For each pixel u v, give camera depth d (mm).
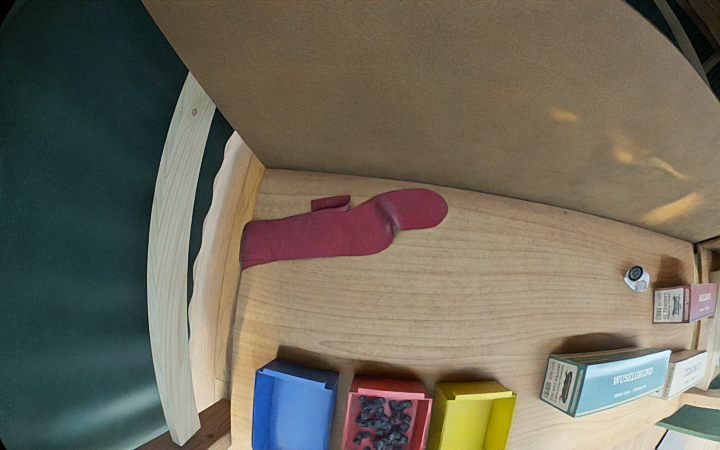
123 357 260
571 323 377
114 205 253
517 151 291
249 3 132
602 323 374
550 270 399
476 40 156
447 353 371
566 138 239
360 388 291
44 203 124
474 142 294
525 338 373
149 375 316
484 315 383
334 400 332
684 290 282
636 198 310
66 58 94
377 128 297
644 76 114
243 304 384
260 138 339
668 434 341
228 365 476
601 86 152
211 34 155
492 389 318
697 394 228
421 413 313
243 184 569
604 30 100
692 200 235
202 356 478
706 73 594
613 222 420
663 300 344
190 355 476
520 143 274
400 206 419
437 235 411
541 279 395
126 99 234
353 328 379
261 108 270
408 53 182
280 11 144
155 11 111
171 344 262
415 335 377
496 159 321
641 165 228
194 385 459
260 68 206
